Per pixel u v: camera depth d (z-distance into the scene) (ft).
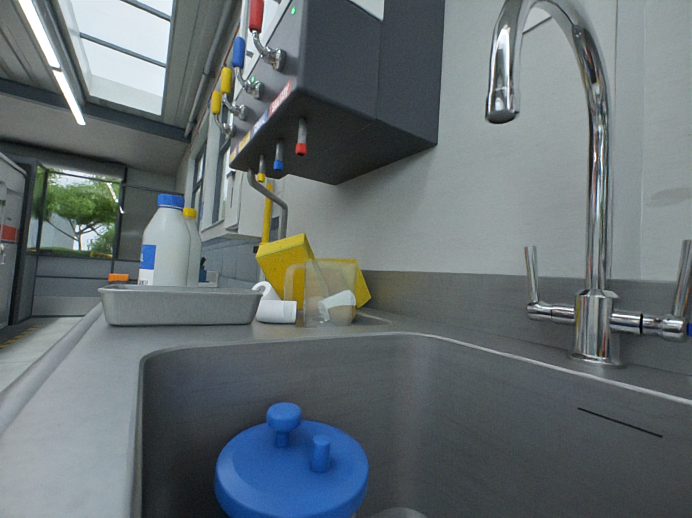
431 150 2.181
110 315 1.184
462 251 1.897
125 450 0.426
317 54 1.538
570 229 1.421
